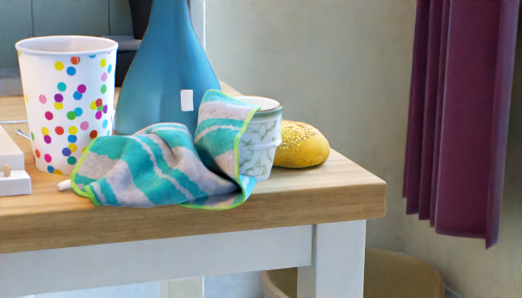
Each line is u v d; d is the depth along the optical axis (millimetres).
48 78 1111
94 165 1093
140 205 1060
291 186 1134
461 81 2627
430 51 2717
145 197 1058
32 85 1122
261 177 1144
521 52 2717
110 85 1144
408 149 2969
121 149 1090
